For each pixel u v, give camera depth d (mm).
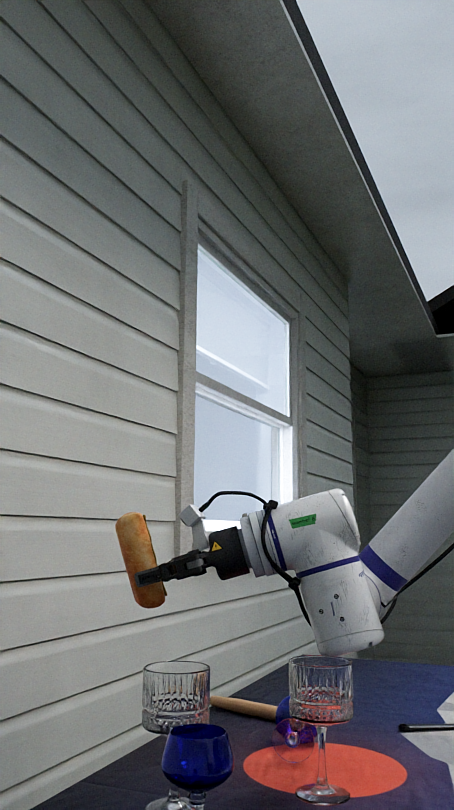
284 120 2362
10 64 1300
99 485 1482
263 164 2644
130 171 1691
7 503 1213
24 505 1253
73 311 1437
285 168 2671
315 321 3174
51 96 1413
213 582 1979
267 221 2627
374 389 6169
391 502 5935
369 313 4416
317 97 2236
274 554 1010
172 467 1790
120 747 1493
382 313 4414
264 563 1014
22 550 1243
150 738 1608
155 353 1752
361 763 1179
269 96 2233
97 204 1542
